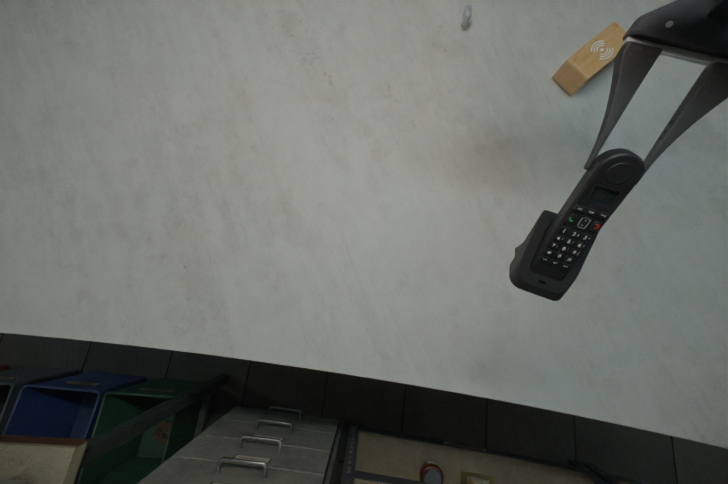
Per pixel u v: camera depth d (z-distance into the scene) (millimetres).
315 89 970
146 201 917
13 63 991
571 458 1447
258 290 870
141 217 910
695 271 863
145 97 972
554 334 840
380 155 931
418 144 935
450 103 956
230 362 1532
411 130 943
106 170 934
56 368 1535
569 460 1442
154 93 973
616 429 1465
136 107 966
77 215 913
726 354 830
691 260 868
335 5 1017
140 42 1002
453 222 894
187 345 849
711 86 389
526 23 994
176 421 1272
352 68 980
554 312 849
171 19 1014
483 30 994
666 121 934
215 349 846
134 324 860
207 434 1147
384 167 925
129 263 888
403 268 874
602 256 873
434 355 835
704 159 913
